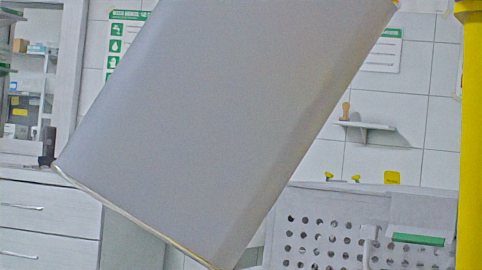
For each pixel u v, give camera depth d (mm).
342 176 4239
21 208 4000
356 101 4235
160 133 583
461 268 417
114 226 3993
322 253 960
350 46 598
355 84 4239
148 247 4292
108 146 579
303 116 595
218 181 589
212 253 590
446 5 4137
